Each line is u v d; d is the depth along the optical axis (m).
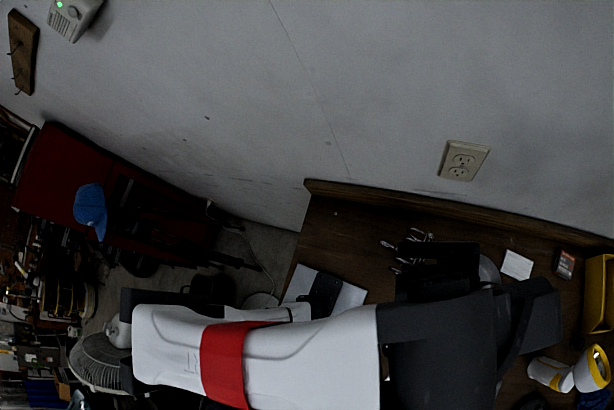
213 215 1.726
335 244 0.581
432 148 0.311
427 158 0.340
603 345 0.174
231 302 1.666
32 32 0.144
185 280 1.921
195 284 1.597
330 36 0.194
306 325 0.107
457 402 0.063
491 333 0.073
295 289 0.573
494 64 0.143
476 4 0.101
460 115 0.227
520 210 0.352
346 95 0.274
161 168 1.005
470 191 0.378
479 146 0.258
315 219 0.625
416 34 0.157
